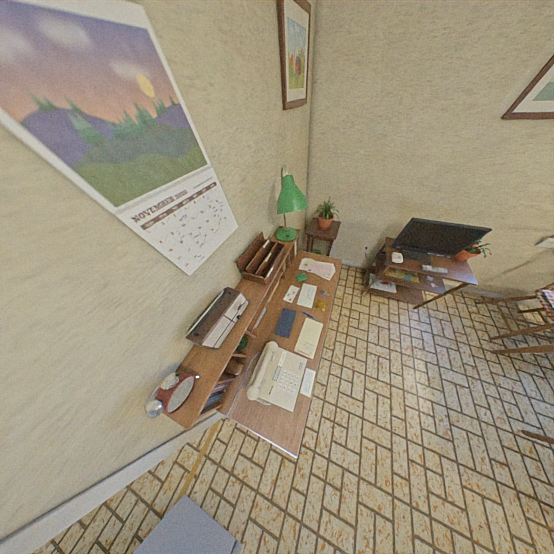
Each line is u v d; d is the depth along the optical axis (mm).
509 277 1355
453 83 690
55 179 198
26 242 192
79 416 292
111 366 318
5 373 204
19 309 200
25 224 188
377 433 1017
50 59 171
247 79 432
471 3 551
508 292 1484
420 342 1357
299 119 814
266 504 861
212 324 461
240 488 900
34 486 261
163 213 322
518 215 987
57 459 280
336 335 1424
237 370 627
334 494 873
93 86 202
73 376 268
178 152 317
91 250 245
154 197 299
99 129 216
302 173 1112
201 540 729
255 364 668
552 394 1103
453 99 723
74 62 185
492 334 1373
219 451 996
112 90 217
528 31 556
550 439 878
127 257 291
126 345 334
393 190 1116
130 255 295
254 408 576
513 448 952
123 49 216
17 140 170
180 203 349
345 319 1517
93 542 810
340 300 1652
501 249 1189
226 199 478
